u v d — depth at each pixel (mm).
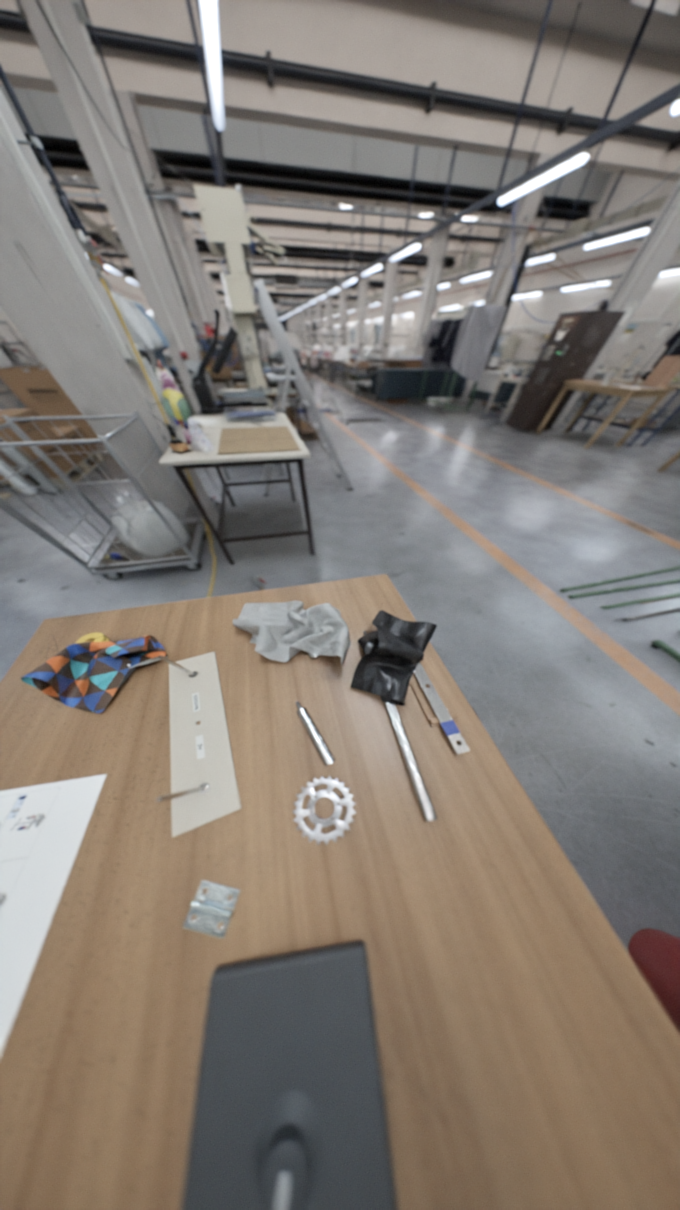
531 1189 170
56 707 390
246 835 291
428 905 256
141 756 345
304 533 1771
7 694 403
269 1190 156
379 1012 214
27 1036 206
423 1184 171
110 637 482
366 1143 172
